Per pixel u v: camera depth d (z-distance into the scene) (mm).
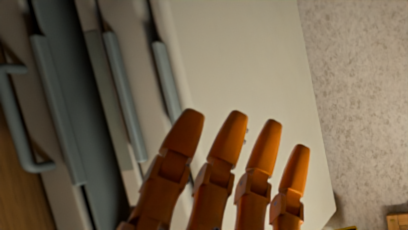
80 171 280
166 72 253
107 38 255
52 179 292
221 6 328
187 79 264
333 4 609
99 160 301
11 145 287
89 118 298
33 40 262
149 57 259
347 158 645
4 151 282
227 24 334
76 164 278
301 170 189
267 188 174
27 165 270
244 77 351
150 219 123
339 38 615
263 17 418
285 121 438
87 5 262
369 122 627
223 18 328
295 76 497
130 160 276
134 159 277
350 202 656
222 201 150
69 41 290
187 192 275
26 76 280
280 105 430
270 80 411
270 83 410
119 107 272
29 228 291
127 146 275
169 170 142
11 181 283
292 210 179
